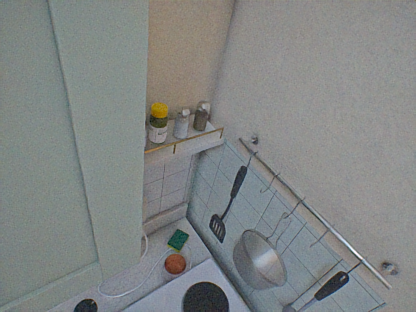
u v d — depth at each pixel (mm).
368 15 438
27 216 298
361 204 546
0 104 209
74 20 193
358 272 601
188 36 638
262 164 742
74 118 244
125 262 491
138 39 230
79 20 195
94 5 194
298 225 703
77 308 888
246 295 1031
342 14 468
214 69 757
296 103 596
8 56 192
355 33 461
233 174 863
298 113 600
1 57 190
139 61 244
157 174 922
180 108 682
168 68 665
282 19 562
